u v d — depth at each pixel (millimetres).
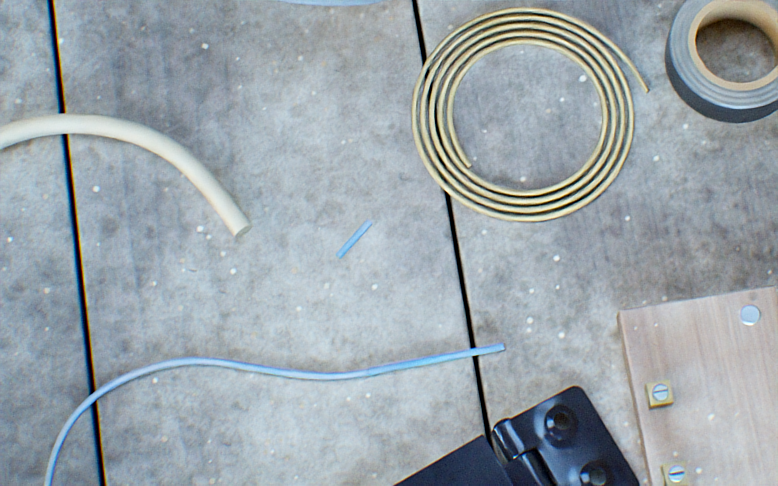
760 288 770
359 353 771
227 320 774
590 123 803
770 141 802
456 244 799
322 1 809
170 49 809
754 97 787
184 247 783
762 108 791
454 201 792
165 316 774
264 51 810
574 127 802
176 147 788
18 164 792
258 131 799
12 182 789
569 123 803
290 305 776
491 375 769
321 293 778
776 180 797
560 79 809
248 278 779
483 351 769
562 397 763
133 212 787
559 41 812
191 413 762
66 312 773
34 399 762
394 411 764
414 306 777
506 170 796
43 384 764
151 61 807
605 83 806
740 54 814
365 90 805
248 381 766
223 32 812
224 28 812
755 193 795
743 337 763
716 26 818
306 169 794
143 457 756
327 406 764
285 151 796
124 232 784
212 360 766
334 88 805
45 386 764
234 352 770
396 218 788
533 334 775
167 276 779
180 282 778
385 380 768
